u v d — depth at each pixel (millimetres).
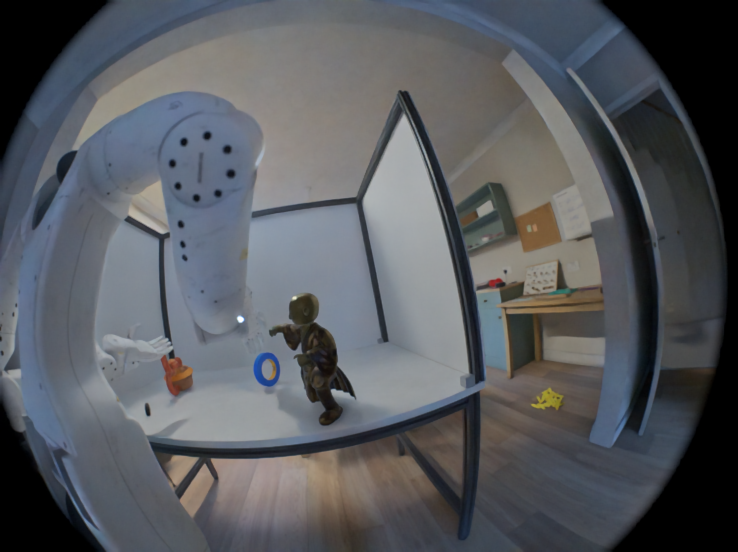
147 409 437
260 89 1162
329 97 1408
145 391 661
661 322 321
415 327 886
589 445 534
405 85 1348
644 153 679
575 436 674
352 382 710
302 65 1046
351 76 1221
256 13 420
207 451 371
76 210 97
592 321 1266
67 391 63
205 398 643
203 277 206
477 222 2573
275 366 817
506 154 1941
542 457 691
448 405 471
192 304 229
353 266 1327
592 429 569
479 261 2866
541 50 671
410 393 537
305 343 535
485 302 2220
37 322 50
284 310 1234
